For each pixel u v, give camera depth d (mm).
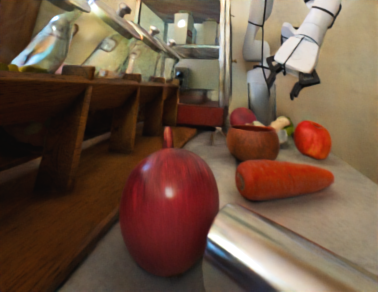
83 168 348
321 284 121
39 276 163
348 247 232
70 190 273
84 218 226
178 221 170
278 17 1343
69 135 288
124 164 372
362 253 226
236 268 142
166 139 229
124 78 466
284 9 1352
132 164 374
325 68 1224
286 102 1203
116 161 384
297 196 327
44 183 276
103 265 190
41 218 225
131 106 447
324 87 1198
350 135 1120
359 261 217
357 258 220
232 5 1408
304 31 727
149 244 168
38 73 234
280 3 1367
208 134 709
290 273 128
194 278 182
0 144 327
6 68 218
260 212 279
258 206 292
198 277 183
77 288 171
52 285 163
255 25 1021
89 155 409
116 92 390
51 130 293
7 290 153
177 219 171
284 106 1199
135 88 450
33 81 220
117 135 435
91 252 203
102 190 282
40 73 237
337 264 127
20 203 250
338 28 1275
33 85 223
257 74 1008
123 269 187
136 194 183
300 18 1323
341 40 1254
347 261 131
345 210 301
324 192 348
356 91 1171
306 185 324
